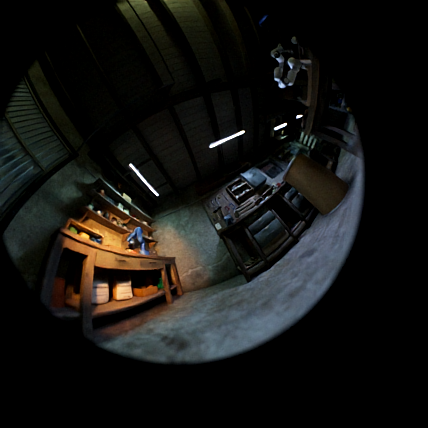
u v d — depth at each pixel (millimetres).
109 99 1155
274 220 879
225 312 242
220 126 2093
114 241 1126
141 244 1181
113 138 1346
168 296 716
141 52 675
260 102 1751
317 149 870
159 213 2720
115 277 580
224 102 1704
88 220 899
